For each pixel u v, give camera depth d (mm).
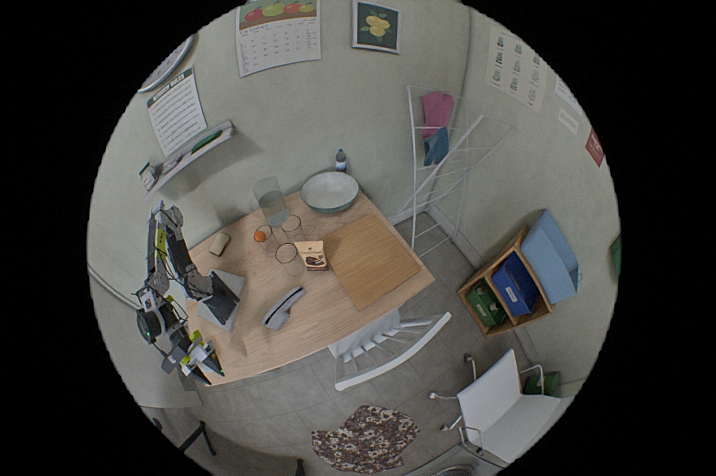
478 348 1020
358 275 581
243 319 499
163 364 123
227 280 557
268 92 393
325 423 764
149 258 211
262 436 601
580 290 335
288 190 817
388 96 622
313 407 837
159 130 191
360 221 700
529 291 800
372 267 597
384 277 578
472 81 556
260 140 540
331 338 487
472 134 864
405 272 586
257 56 236
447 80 593
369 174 1020
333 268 594
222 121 378
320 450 598
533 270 585
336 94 529
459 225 1430
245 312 513
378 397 893
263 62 271
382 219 727
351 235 664
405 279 573
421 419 754
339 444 648
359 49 360
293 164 719
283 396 863
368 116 687
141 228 349
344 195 786
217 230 719
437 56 428
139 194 264
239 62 219
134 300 432
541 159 469
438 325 395
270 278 586
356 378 331
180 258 340
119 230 210
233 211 709
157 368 387
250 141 517
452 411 748
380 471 442
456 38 274
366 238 658
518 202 783
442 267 1424
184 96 180
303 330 497
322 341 481
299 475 315
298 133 608
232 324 477
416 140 953
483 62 355
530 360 794
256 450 475
